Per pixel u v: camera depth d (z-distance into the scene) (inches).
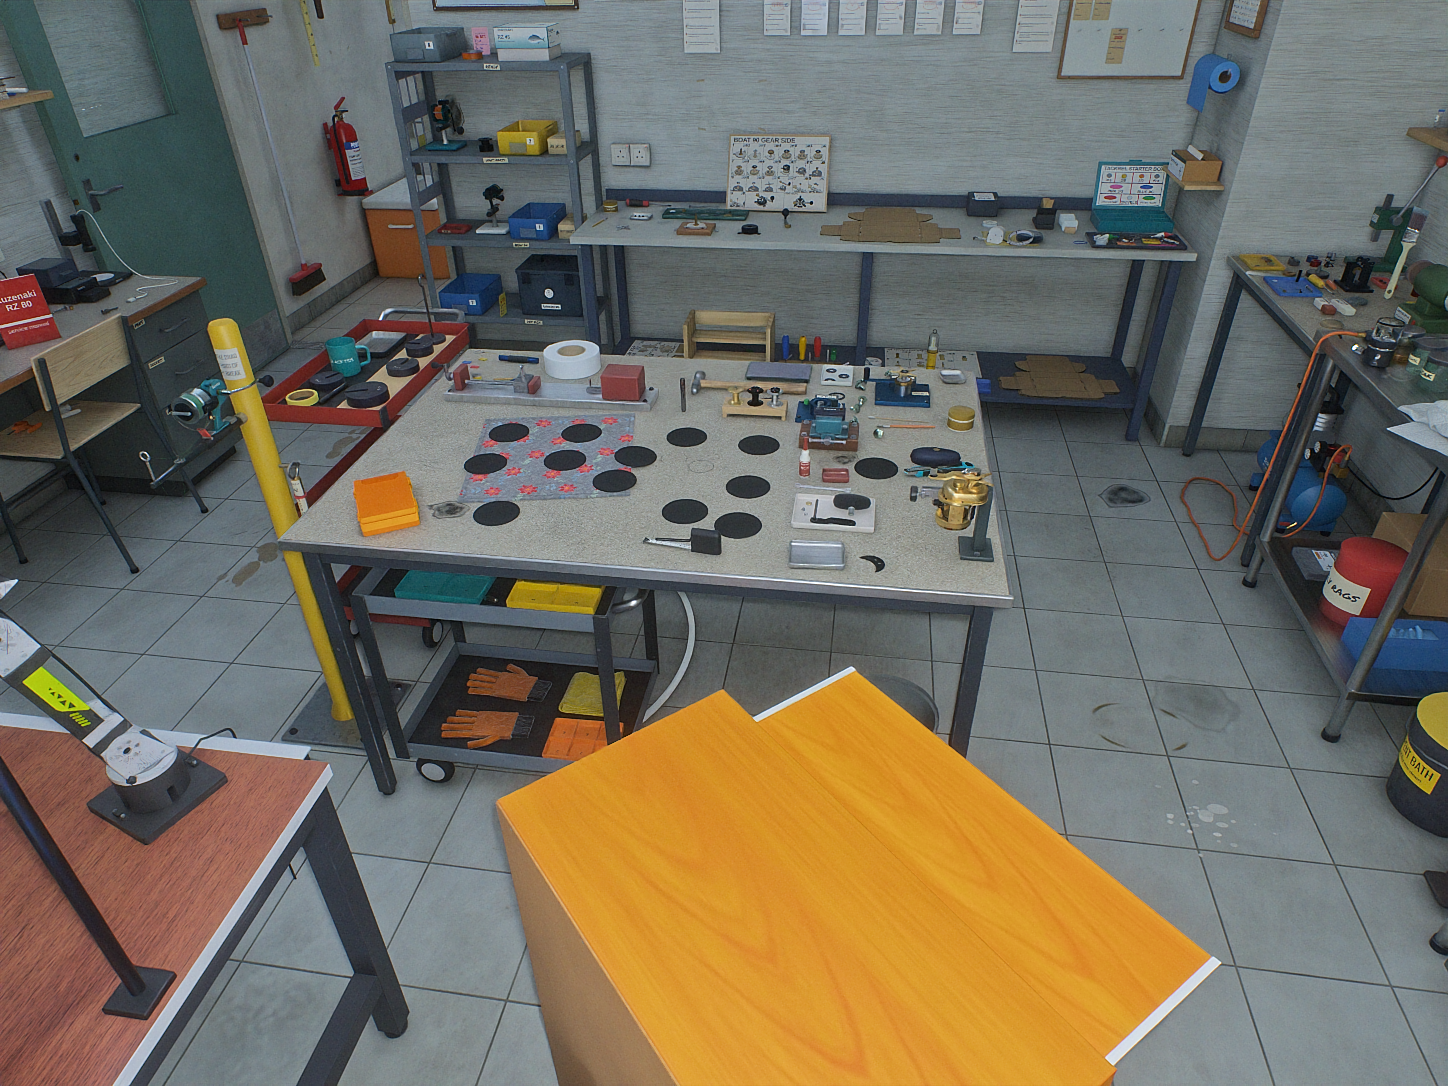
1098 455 150.15
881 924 42.97
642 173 164.24
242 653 112.93
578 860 46.23
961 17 143.31
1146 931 45.61
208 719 103.55
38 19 131.22
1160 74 143.24
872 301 170.35
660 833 47.51
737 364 104.14
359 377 104.05
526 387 96.14
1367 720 100.07
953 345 172.50
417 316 210.05
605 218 156.40
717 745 52.51
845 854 46.23
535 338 185.19
